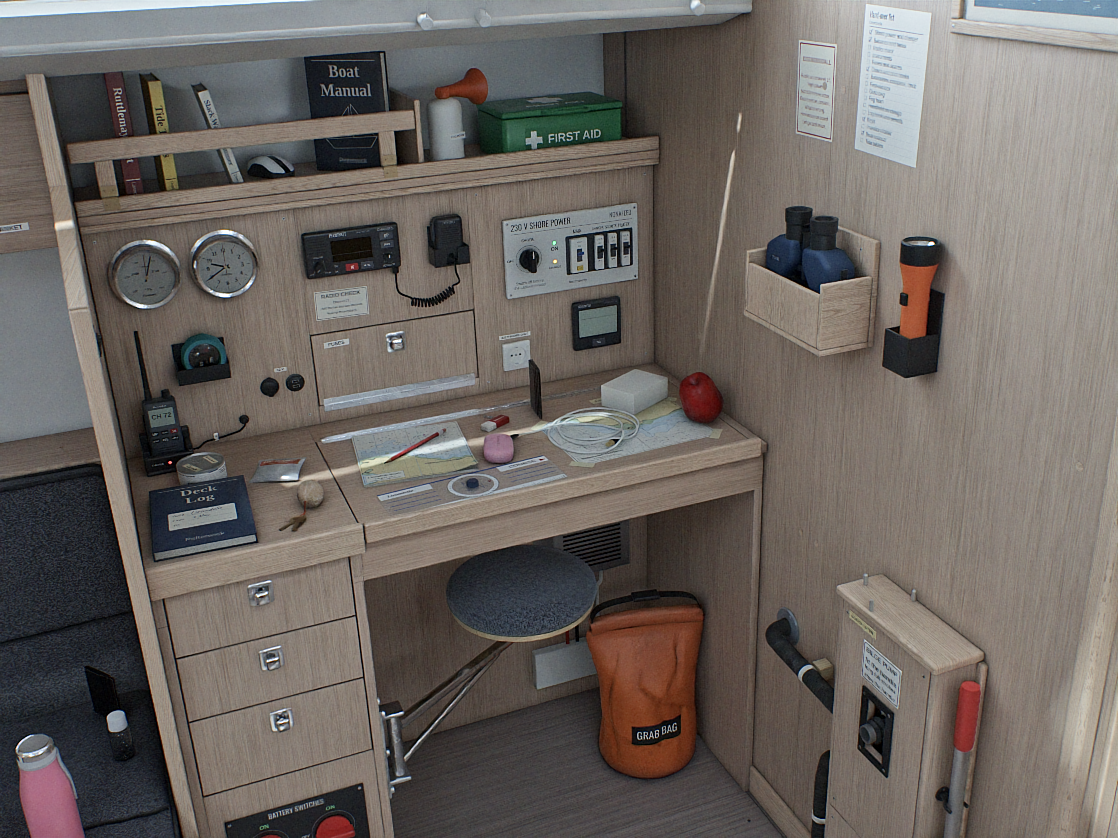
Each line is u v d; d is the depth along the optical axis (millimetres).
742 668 2447
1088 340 1429
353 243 2240
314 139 2304
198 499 2041
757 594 2356
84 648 2183
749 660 2414
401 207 2271
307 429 2347
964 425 1674
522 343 2469
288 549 1893
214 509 2004
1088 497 1477
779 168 2001
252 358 2267
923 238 1666
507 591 2355
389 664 2652
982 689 1735
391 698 2687
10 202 1870
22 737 2092
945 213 1629
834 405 1977
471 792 2581
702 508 2485
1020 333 1535
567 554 2493
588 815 2503
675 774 2611
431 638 2669
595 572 2779
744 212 2136
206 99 2082
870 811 1944
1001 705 1712
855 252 1825
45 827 1745
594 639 2535
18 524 2069
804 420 2075
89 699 2216
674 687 2528
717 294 2290
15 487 2060
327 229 2231
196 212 2100
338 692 2061
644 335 2586
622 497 2142
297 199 2160
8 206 1871
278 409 2325
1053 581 1563
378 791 2176
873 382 1861
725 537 2408
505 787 2592
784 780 2406
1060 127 1409
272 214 2182
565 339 2514
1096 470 1456
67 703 2202
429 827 2487
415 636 2651
